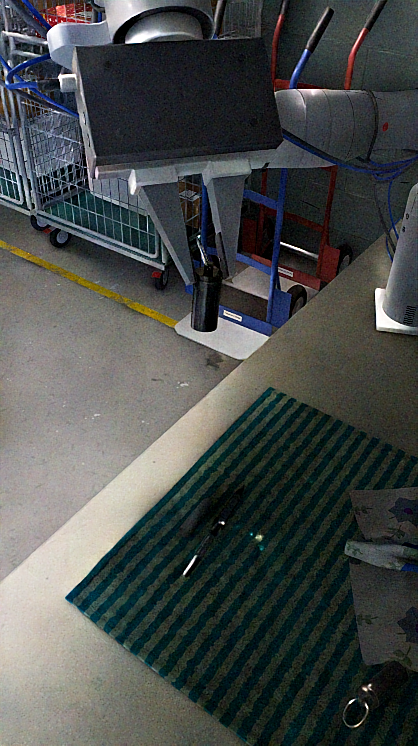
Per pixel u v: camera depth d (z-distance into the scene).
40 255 3.048
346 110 0.719
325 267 2.767
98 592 0.592
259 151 0.437
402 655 0.550
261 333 2.582
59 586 0.601
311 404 0.810
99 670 0.539
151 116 0.405
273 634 0.564
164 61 0.409
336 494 0.691
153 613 0.577
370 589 0.600
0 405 2.221
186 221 2.669
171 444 0.749
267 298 2.615
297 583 0.605
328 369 0.866
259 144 0.425
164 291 2.824
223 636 0.562
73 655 0.549
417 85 2.351
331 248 2.695
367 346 0.909
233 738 0.500
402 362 0.882
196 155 0.423
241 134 0.420
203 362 2.437
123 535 0.648
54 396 2.265
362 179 2.692
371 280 1.052
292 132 0.710
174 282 2.885
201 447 0.747
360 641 0.560
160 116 0.406
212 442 0.754
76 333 2.563
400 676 0.519
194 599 0.589
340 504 0.681
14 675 0.534
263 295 2.624
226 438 0.754
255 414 0.787
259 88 0.425
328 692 0.526
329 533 0.651
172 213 0.418
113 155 0.397
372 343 0.915
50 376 2.350
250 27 2.630
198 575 0.609
